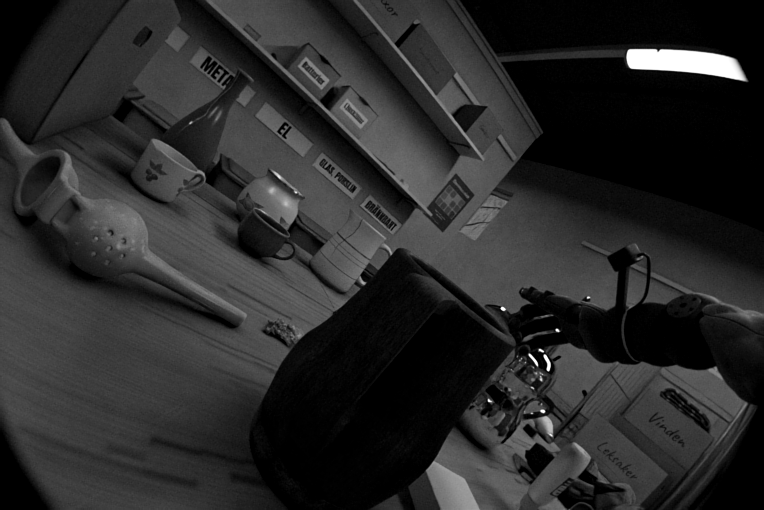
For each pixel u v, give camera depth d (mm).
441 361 206
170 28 598
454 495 327
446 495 316
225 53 1990
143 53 554
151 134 1543
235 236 626
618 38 2565
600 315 377
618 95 3099
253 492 208
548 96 3927
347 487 206
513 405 582
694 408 1938
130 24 383
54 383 168
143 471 168
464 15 2400
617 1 2279
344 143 2474
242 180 1795
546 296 452
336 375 179
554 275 3553
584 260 3402
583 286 3276
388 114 2508
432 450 224
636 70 2696
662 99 2727
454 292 308
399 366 207
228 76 2042
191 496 176
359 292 253
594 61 2974
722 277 2448
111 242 241
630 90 2933
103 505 137
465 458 507
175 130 586
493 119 2509
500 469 571
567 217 3796
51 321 198
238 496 198
